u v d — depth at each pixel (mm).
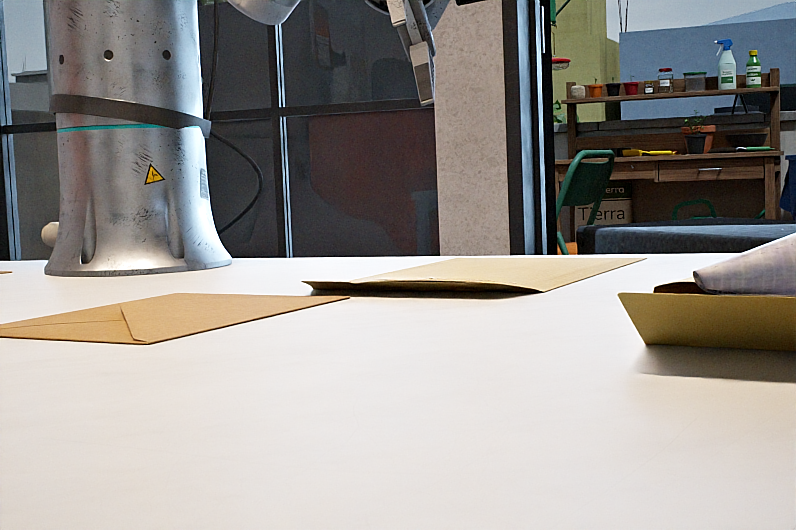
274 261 1015
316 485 284
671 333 455
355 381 422
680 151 6027
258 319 613
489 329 542
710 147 5847
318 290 751
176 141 954
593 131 6232
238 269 945
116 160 934
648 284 706
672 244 2021
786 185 4657
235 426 355
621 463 293
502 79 2124
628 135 6121
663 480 276
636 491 268
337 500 271
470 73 2146
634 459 297
